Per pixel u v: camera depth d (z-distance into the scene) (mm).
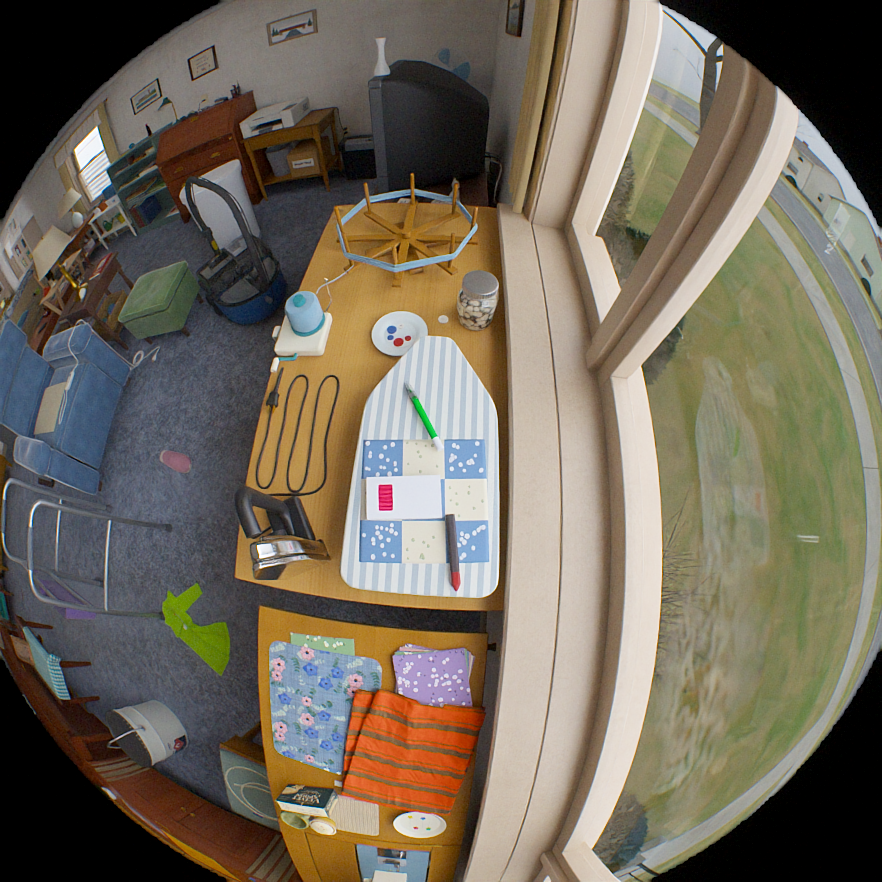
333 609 1270
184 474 1433
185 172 1658
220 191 952
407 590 517
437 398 626
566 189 699
